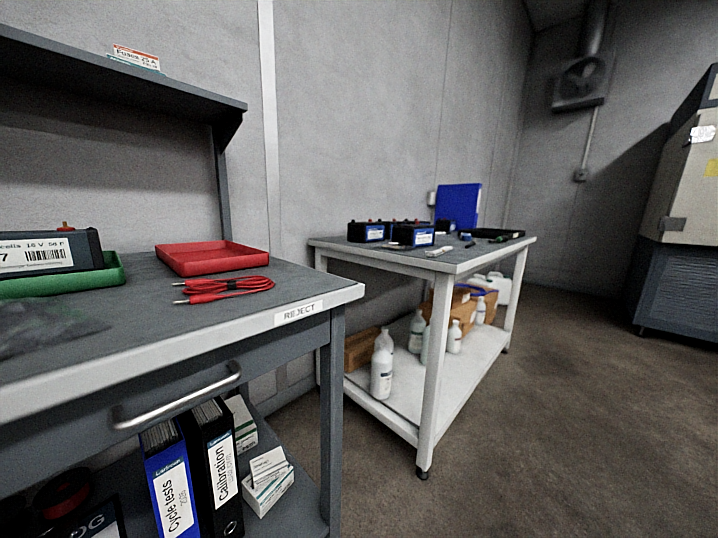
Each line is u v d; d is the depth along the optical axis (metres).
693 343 1.827
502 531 0.716
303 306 0.353
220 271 0.476
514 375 1.409
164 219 0.712
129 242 0.666
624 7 2.415
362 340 1.241
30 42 0.375
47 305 0.300
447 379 1.120
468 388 1.067
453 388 1.064
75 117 0.563
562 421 1.104
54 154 0.550
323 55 0.985
